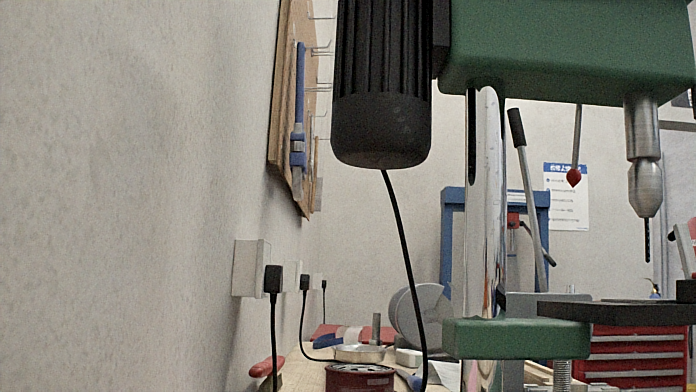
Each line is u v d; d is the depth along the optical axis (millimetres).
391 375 731
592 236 3230
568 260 3205
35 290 260
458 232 3223
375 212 3235
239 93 757
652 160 602
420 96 581
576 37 580
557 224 3235
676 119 3363
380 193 3254
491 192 582
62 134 284
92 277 328
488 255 572
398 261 3191
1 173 228
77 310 308
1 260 230
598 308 514
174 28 461
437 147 3304
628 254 3215
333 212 3232
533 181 3279
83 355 315
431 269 3186
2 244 231
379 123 559
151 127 424
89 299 324
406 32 580
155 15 412
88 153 317
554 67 576
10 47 227
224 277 715
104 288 346
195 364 578
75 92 295
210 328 644
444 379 1109
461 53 575
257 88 899
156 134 436
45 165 267
